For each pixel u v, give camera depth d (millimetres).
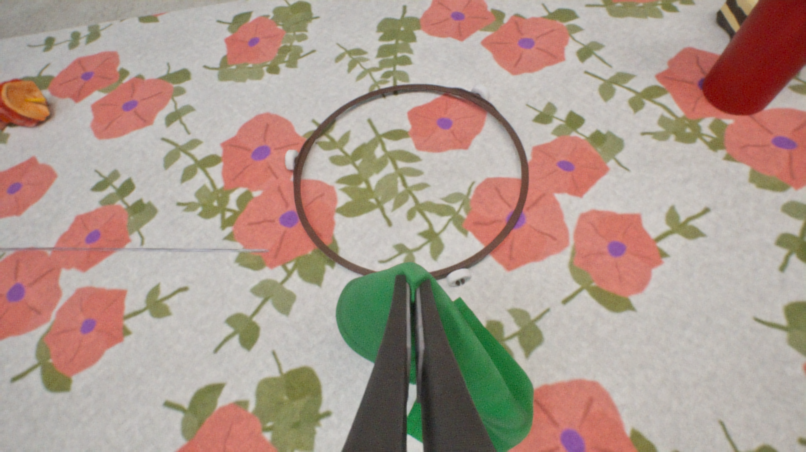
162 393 311
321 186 382
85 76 481
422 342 106
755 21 322
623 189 346
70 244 378
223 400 303
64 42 514
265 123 421
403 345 103
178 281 351
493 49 440
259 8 506
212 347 323
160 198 392
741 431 266
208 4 527
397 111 414
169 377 316
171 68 474
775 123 368
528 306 315
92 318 343
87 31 520
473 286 326
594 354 295
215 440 292
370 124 410
